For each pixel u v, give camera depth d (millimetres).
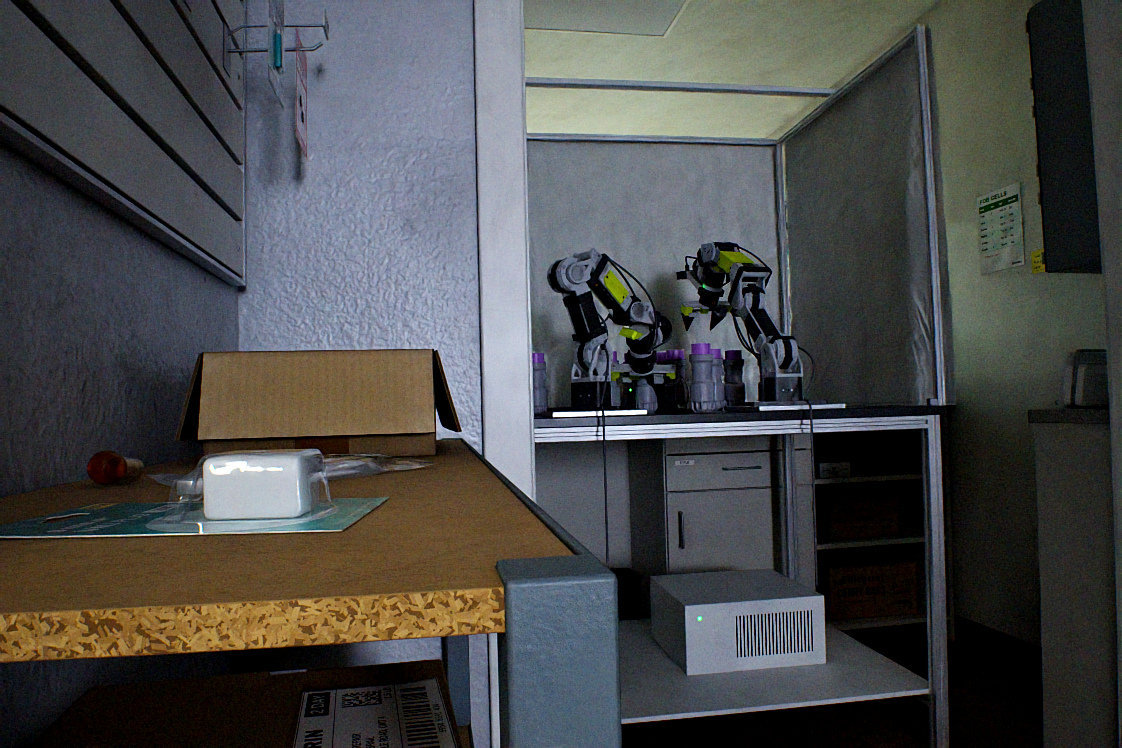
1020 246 2579
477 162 1138
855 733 2166
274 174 1102
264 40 1107
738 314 2072
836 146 2387
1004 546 2684
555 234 2670
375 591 200
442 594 200
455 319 1137
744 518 2802
